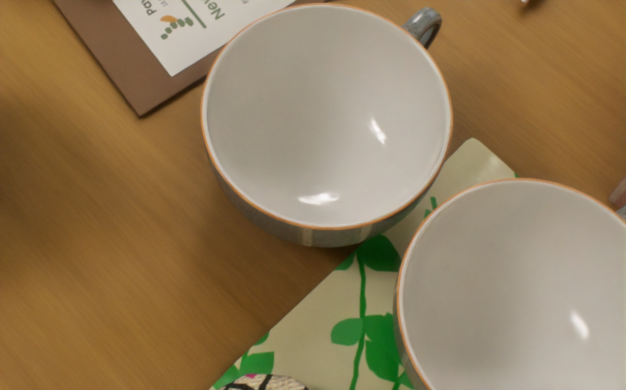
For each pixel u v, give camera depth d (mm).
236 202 360
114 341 382
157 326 385
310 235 352
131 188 412
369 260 399
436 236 366
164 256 399
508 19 455
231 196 360
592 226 360
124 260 398
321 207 400
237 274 396
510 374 370
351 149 414
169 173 416
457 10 457
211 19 448
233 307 389
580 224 364
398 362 380
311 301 390
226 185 355
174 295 391
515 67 443
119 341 382
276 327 383
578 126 430
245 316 388
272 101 415
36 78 436
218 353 381
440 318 376
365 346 382
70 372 376
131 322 386
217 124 390
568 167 421
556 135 428
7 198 409
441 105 376
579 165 421
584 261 372
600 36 452
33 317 386
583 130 429
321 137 417
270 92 414
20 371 376
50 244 400
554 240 376
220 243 402
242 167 400
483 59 445
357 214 394
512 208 370
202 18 448
